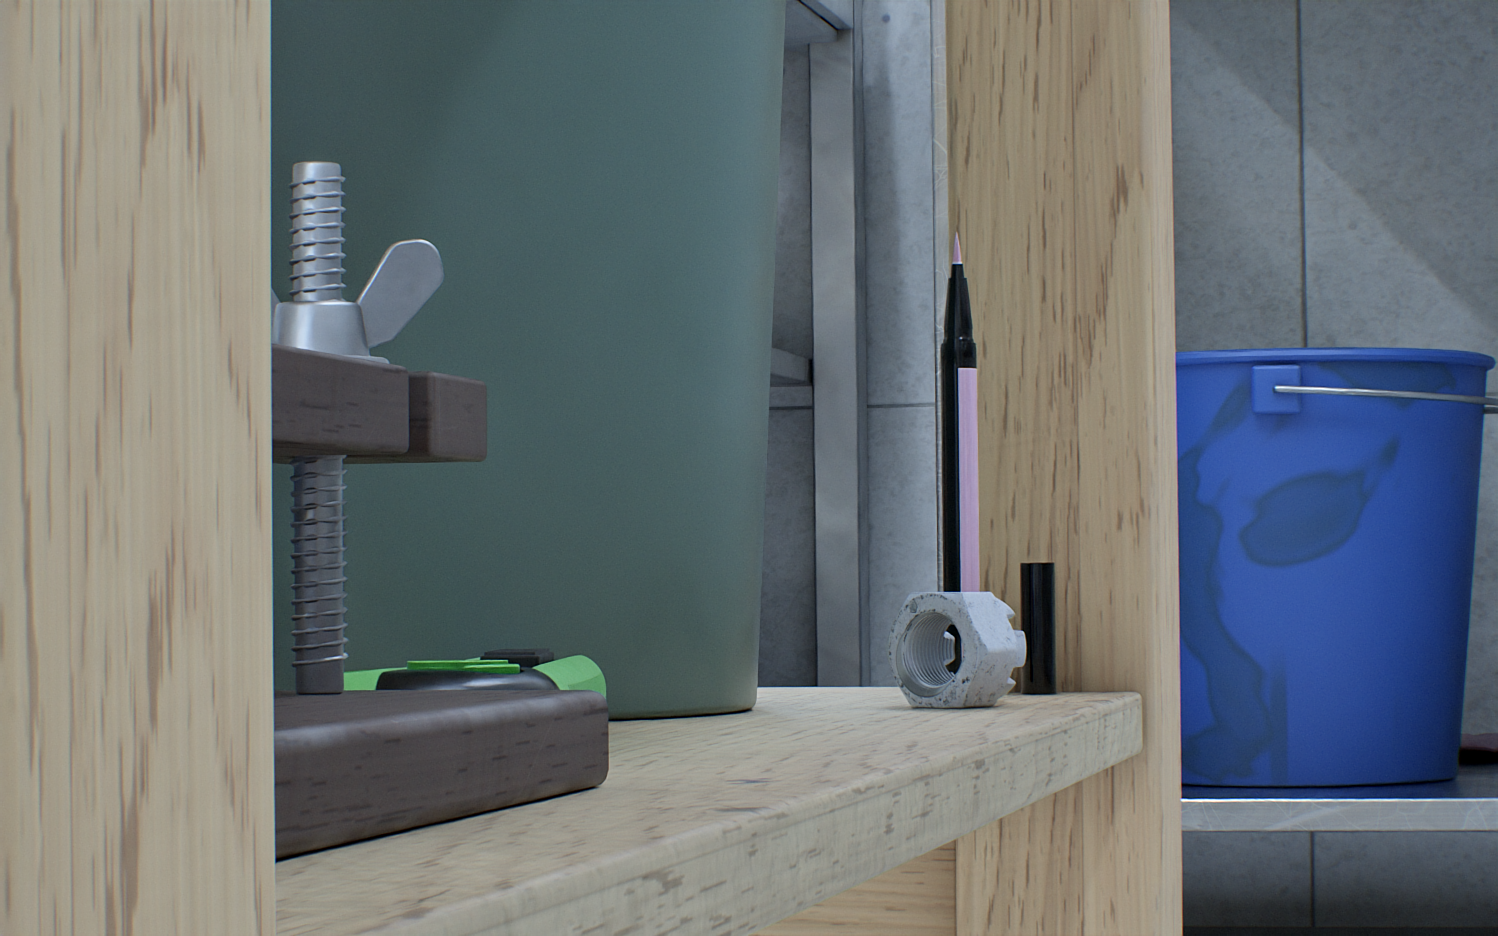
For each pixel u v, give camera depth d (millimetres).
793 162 2753
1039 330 1030
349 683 641
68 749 261
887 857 616
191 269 287
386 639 827
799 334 2747
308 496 569
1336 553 2169
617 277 845
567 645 839
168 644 280
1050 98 1032
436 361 828
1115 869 1020
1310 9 2673
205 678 288
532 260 834
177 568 283
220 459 292
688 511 862
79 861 262
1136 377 1023
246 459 298
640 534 850
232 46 297
